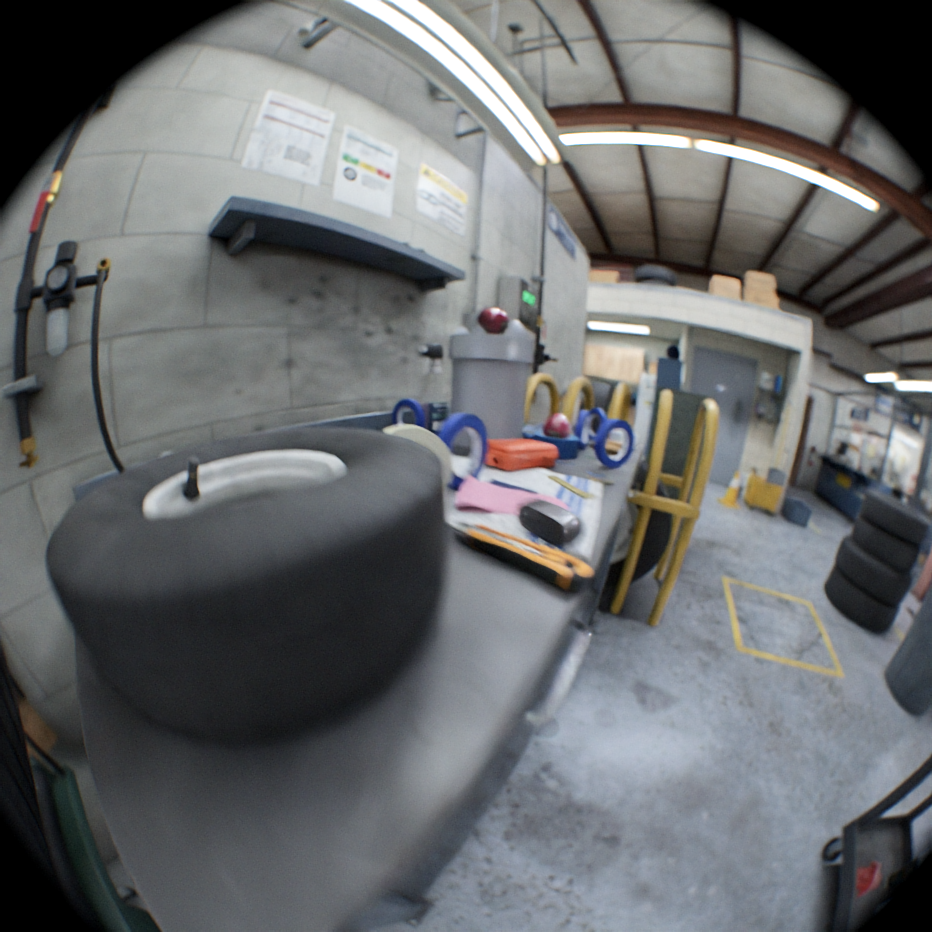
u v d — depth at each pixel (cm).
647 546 153.8
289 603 10.9
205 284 39.1
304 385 68.4
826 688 87.6
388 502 15.2
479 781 15.1
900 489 301.9
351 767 13.0
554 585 29.7
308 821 9.7
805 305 372.5
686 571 197.9
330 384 74.7
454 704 17.6
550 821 66.8
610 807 68.8
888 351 252.4
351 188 53.9
